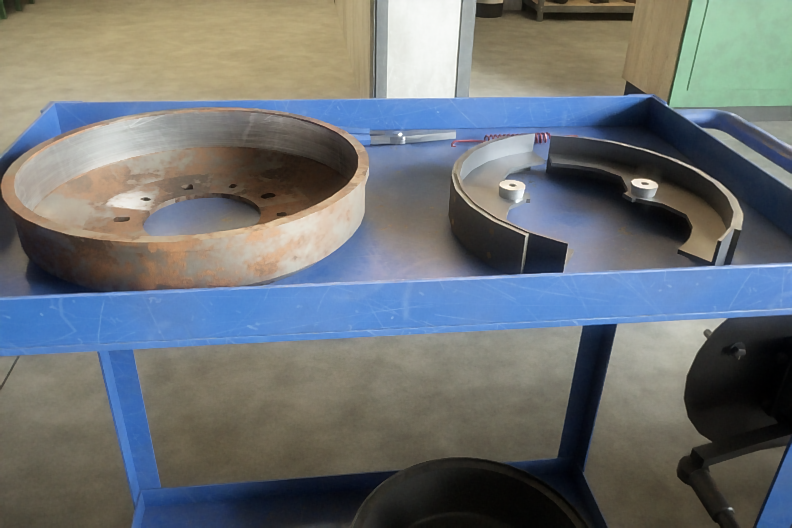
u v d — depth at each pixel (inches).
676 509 51.59
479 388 62.95
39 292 20.36
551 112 34.08
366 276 21.62
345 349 67.47
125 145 27.30
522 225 24.97
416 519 43.16
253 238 19.15
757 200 26.46
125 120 26.93
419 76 107.93
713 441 39.46
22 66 153.43
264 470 53.86
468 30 105.07
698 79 125.03
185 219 24.70
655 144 32.71
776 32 122.45
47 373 63.22
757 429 36.38
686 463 35.22
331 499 44.87
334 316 18.76
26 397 60.37
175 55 165.37
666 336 70.72
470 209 22.54
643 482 53.78
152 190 26.30
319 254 21.17
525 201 24.87
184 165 28.21
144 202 25.37
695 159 30.58
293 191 26.55
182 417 58.71
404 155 30.65
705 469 34.96
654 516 50.98
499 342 69.10
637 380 64.51
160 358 65.53
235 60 162.73
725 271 19.65
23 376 62.78
